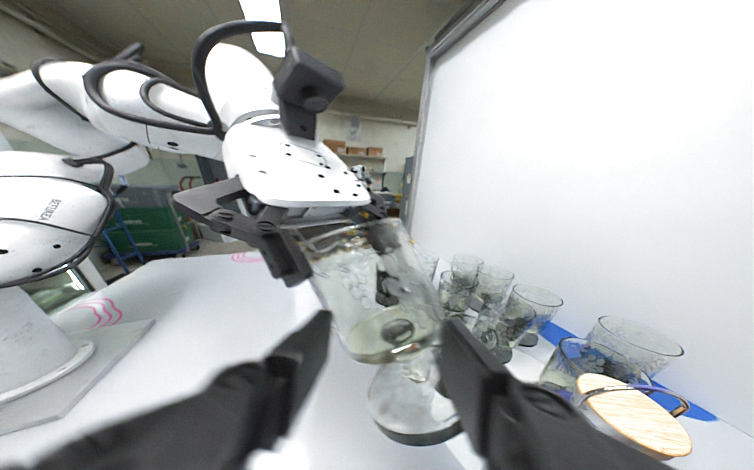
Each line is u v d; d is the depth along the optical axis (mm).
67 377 300
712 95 271
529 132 486
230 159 138
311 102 135
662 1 299
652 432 107
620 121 350
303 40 1950
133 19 1769
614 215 369
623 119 346
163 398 288
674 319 320
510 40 504
